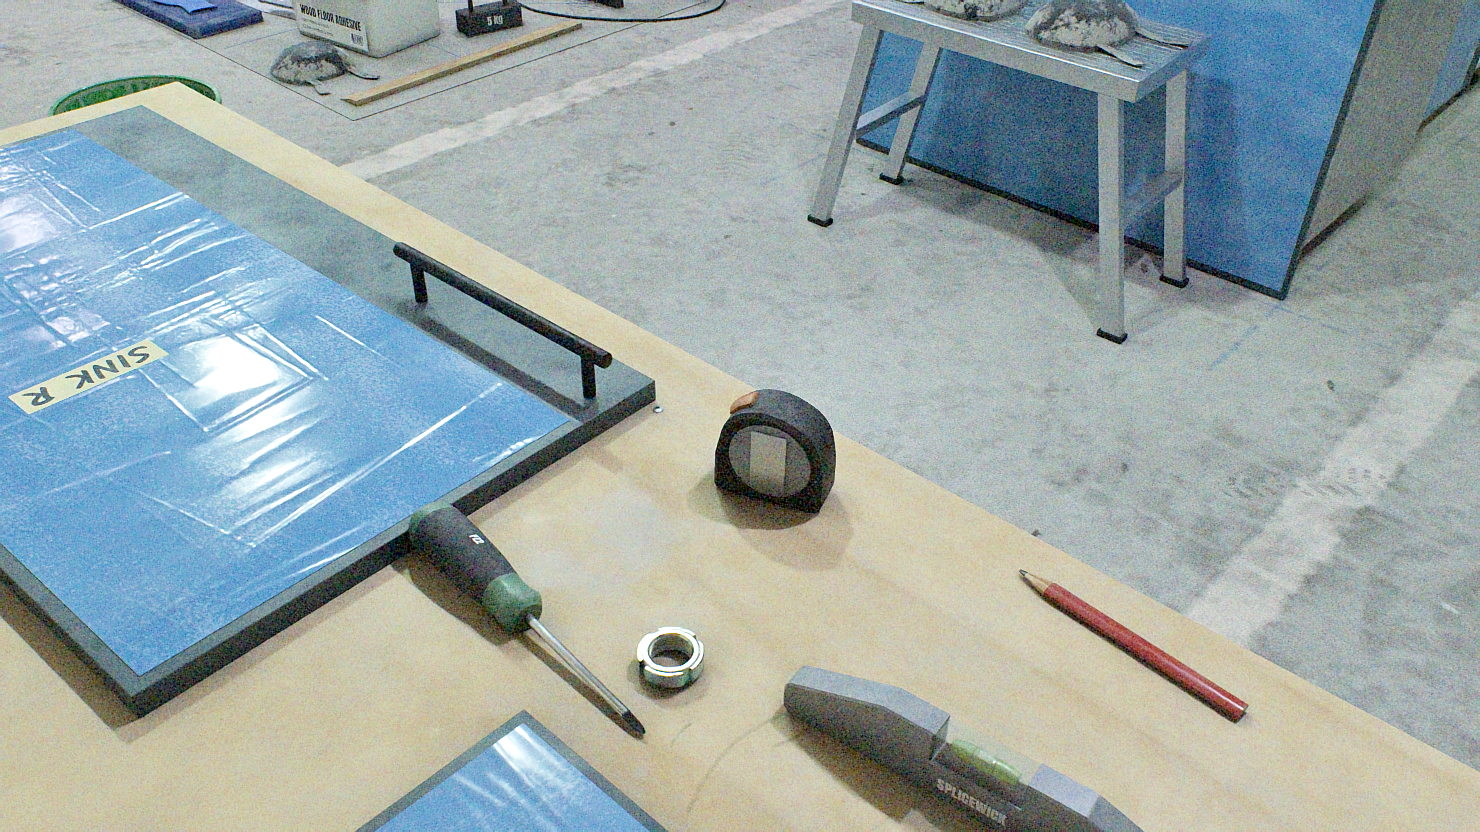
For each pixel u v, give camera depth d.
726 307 2.493
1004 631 0.749
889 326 2.450
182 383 0.901
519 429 0.866
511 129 3.141
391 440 0.853
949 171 2.967
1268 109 2.406
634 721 0.682
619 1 3.845
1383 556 1.953
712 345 2.383
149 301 0.987
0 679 0.705
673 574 0.782
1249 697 0.714
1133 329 2.461
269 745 0.672
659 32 3.708
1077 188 2.756
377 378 0.911
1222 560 1.937
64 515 0.786
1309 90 2.341
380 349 0.941
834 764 0.669
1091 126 2.668
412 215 1.149
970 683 0.716
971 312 2.498
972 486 2.065
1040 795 0.605
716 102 3.307
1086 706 0.705
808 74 3.475
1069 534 1.976
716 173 2.971
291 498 0.804
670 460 0.872
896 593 0.773
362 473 0.825
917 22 2.384
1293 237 2.482
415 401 0.890
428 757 0.667
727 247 2.688
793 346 2.386
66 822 0.633
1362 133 2.487
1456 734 1.679
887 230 2.764
